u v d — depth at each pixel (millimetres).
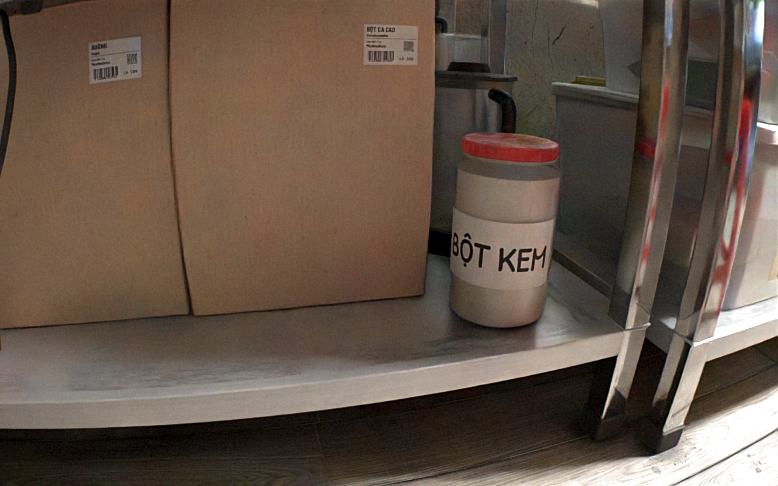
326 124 552
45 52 438
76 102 469
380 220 608
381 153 580
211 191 543
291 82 526
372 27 525
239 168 543
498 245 544
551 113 1251
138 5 456
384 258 628
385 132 572
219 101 512
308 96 536
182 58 485
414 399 734
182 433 634
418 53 550
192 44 483
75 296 541
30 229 496
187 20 473
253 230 572
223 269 579
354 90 547
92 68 461
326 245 602
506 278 555
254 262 586
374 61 540
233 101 516
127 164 511
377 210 603
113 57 465
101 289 549
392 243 623
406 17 533
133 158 511
